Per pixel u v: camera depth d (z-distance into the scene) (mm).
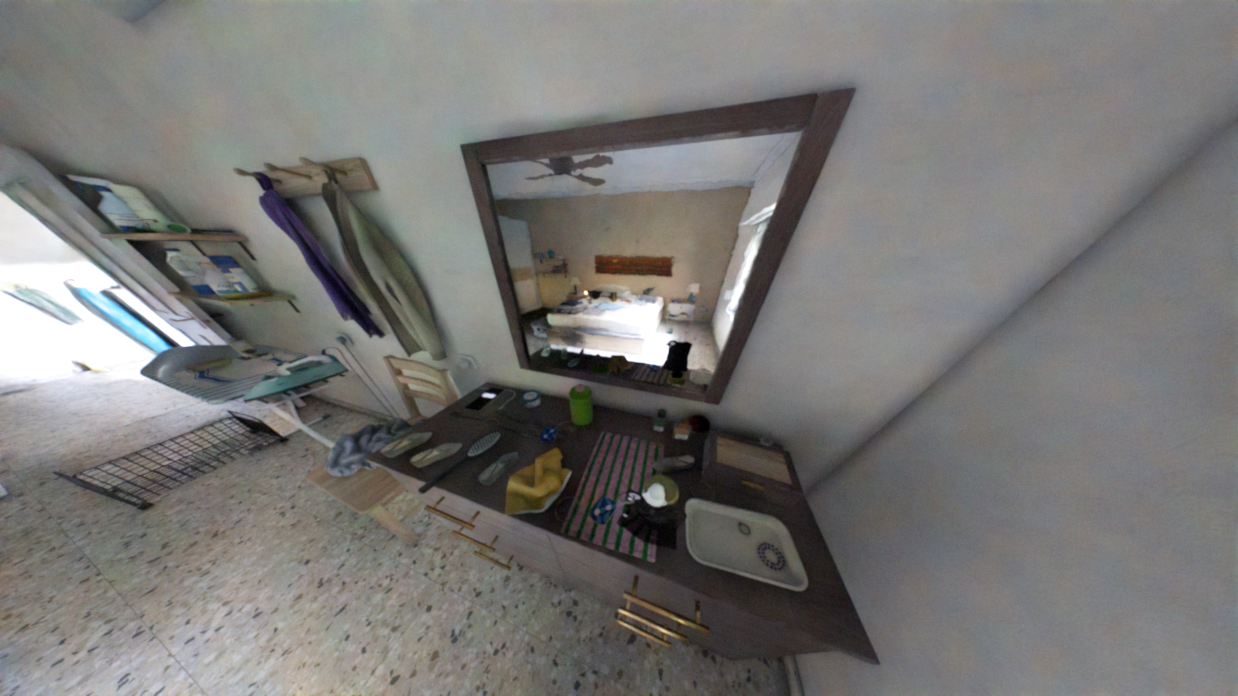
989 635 357
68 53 732
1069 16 261
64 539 1015
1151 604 253
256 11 507
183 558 960
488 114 482
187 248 1216
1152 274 292
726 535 477
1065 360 343
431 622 807
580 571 653
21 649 740
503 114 474
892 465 553
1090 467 305
